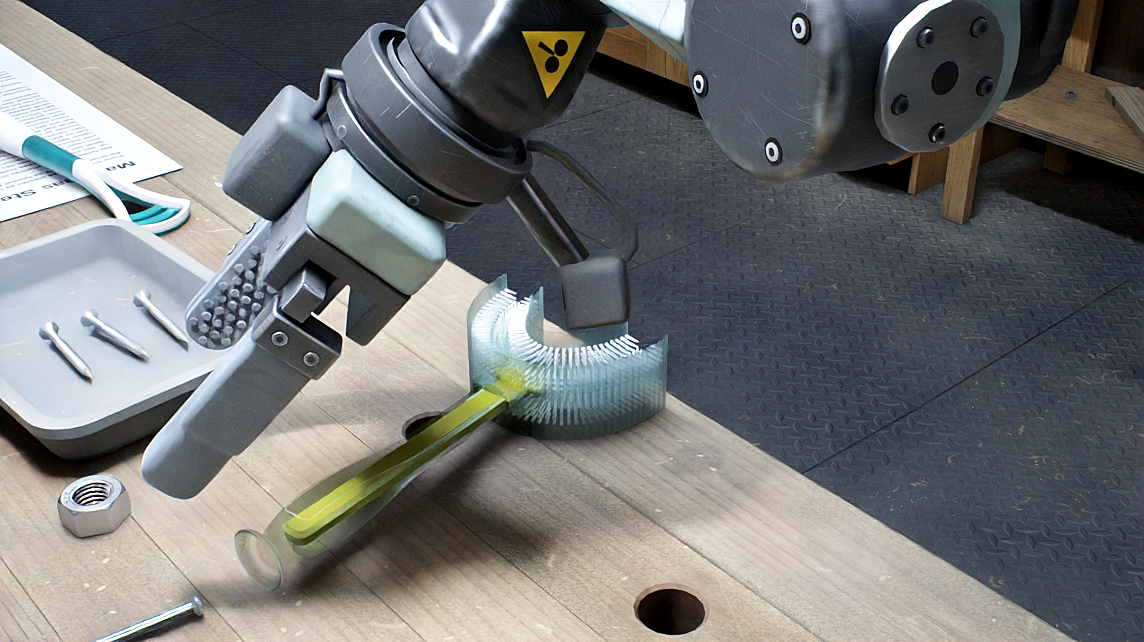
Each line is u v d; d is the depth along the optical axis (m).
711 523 0.431
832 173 2.776
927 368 2.140
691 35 0.281
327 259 0.351
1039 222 2.578
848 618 0.393
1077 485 1.879
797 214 2.614
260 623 0.393
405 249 0.351
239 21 3.643
